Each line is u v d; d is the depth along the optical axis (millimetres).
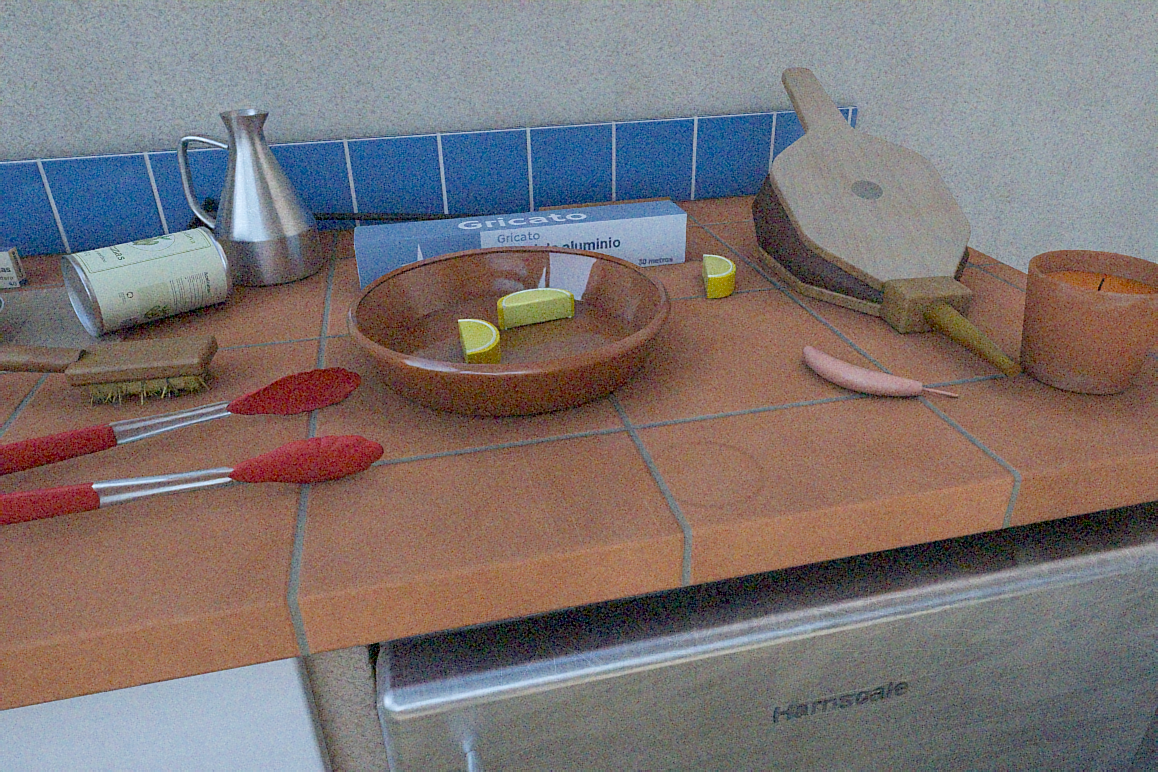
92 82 798
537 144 912
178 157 745
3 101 789
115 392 556
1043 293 530
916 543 465
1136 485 486
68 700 404
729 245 833
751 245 831
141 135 830
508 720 423
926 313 620
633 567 423
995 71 1014
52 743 414
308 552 412
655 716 448
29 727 406
